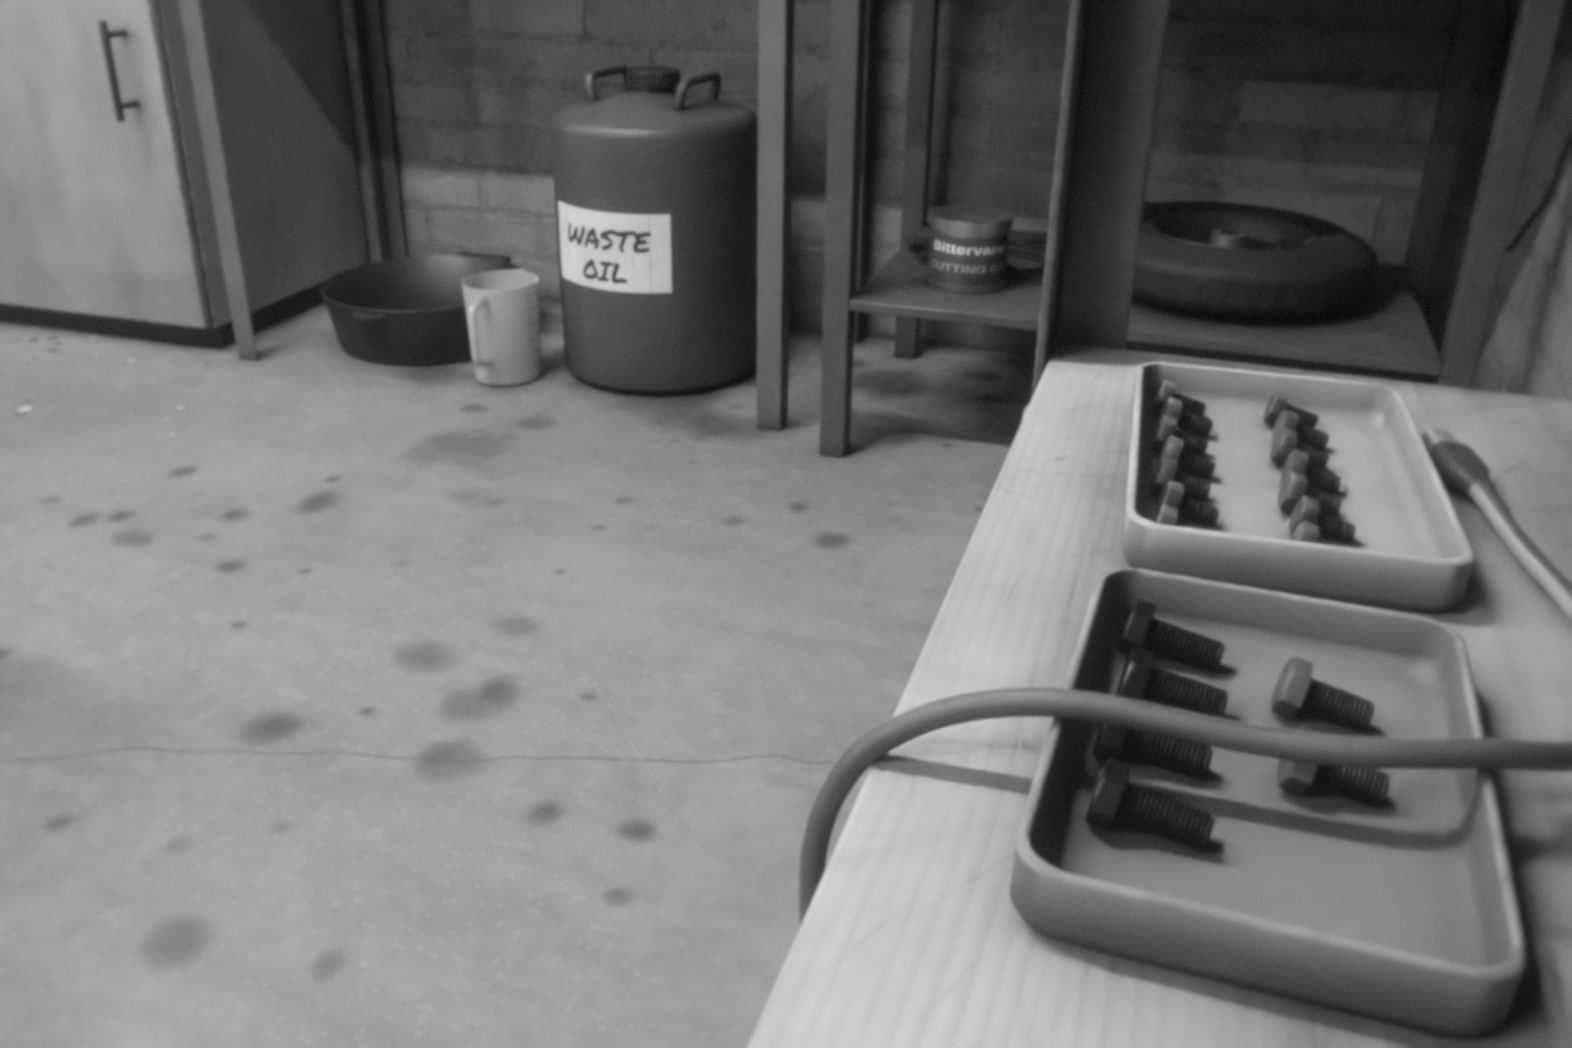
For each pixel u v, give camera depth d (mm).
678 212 1797
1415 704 318
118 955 912
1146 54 520
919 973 242
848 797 1085
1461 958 241
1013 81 1943
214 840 1024
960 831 278
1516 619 362
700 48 2072
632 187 1777
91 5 1864
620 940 934
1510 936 226
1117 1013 233
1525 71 1298
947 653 343
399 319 1976
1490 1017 222
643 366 1890
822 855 312
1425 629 326
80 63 1911
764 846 1028
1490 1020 222
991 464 1711
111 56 1842
